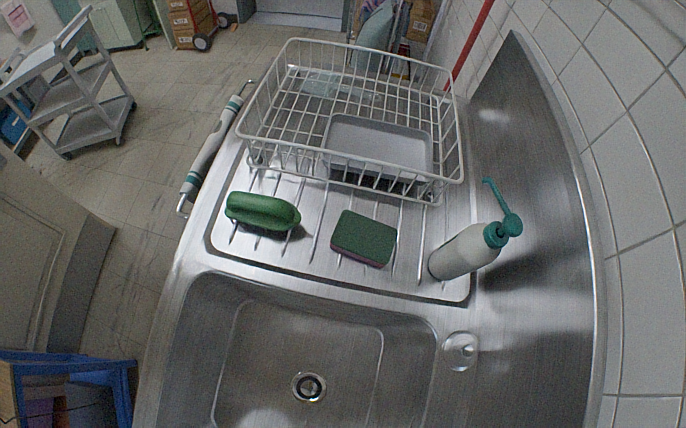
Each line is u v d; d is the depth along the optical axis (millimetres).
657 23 87
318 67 600
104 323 1086
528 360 241
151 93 1787
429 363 366
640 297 134
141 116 1680
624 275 163
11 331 548
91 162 1498
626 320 144
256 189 461
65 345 885
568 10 243
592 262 188
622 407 104
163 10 1706
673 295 94
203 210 433
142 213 1367
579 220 219
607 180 207
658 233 126
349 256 422
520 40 366
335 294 390
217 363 532
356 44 1026
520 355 259
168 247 1298
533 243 299
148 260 1259
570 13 240
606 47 183
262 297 561
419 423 317
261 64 1934
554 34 294
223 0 2008
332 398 546
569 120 281
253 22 2251
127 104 1529
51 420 686
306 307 535
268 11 2324
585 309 181
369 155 477
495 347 318
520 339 271
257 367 567
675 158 105
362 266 416
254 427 502
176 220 1364
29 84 1402
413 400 366
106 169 1478
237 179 468
